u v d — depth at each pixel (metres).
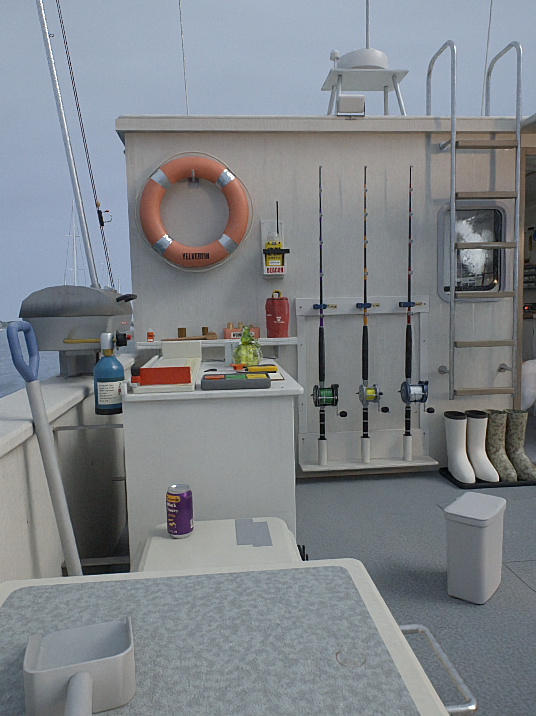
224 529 1.419
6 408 1.463
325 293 3.207
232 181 3.000
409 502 2.843
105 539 2.187
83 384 1.894
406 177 3.187
